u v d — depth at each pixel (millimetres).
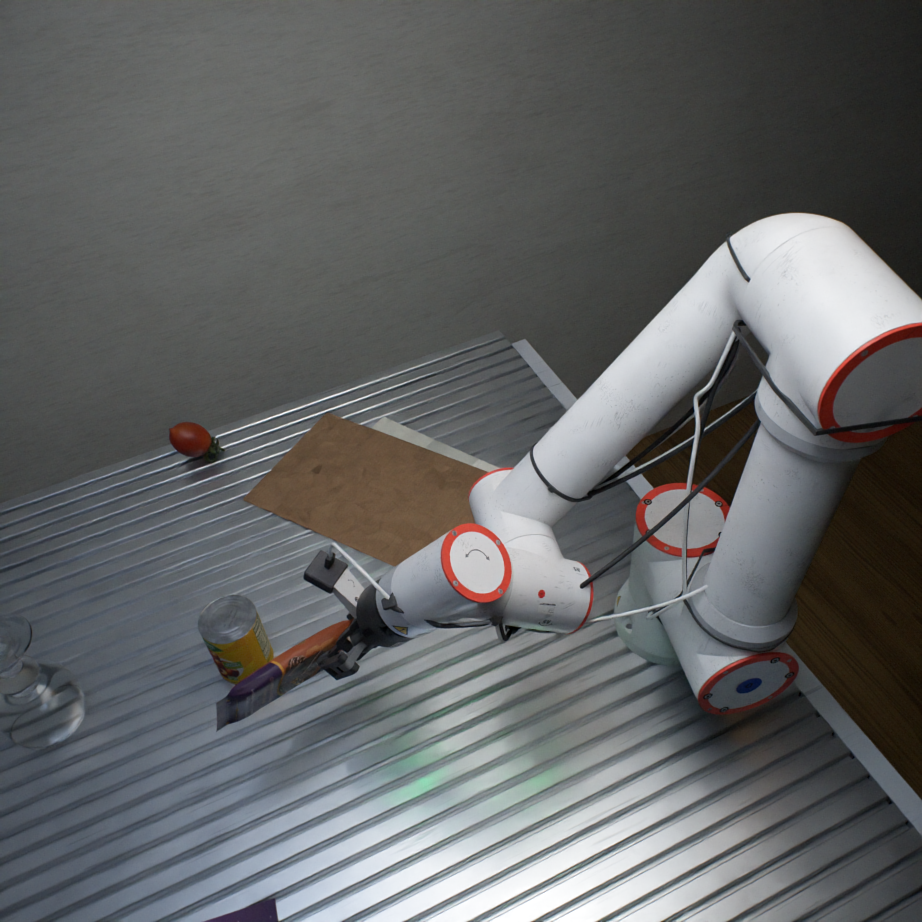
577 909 998
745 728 1130
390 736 1164
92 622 1310
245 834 1081
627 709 1159
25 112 1413
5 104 1394
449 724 1161
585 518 1383
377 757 1137
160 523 1435
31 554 1408
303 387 1996
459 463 1477
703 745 1131
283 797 1109
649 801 1087
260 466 1508
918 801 1057
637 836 1057
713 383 857
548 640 1244
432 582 865
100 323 1692
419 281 1949
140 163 1538
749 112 2047
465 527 879
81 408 1790
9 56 1356
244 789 1120
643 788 1086
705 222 2208
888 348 671
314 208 1732
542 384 1603
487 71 1706
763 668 982
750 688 1007
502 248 1989
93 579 1365
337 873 1042
